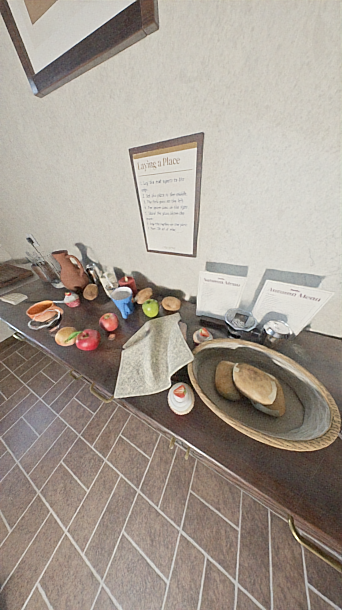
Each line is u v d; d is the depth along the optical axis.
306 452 0.285
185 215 0.456
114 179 0.500
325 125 0.264
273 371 0.399
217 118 0.315
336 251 0.362
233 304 0.483
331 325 0.479
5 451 0.927
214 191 0.396
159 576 0.600
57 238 0.887
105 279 0.676
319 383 0.316
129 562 0.626
